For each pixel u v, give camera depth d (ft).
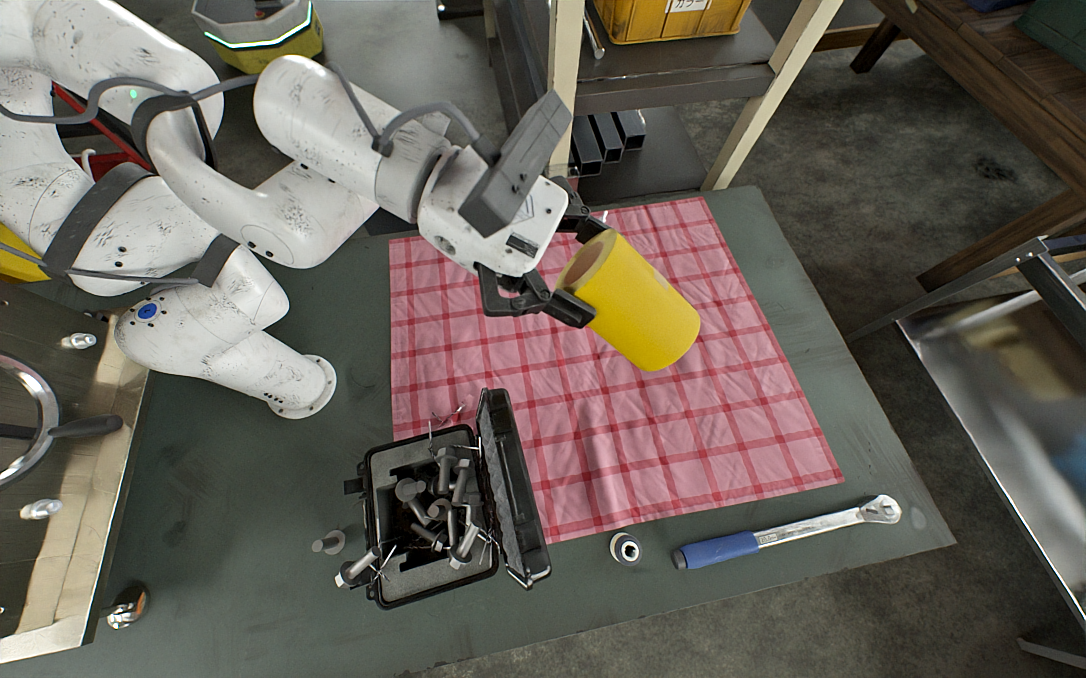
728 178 3.273
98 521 1.770
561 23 1.956
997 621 3.600
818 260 5.288
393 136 0.906
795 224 5.546
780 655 3.467
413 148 0.904
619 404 2.329
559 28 1.975
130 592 1.864
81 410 1.845
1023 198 5.829
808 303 2.649
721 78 2.438
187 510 2.054
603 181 3.547
